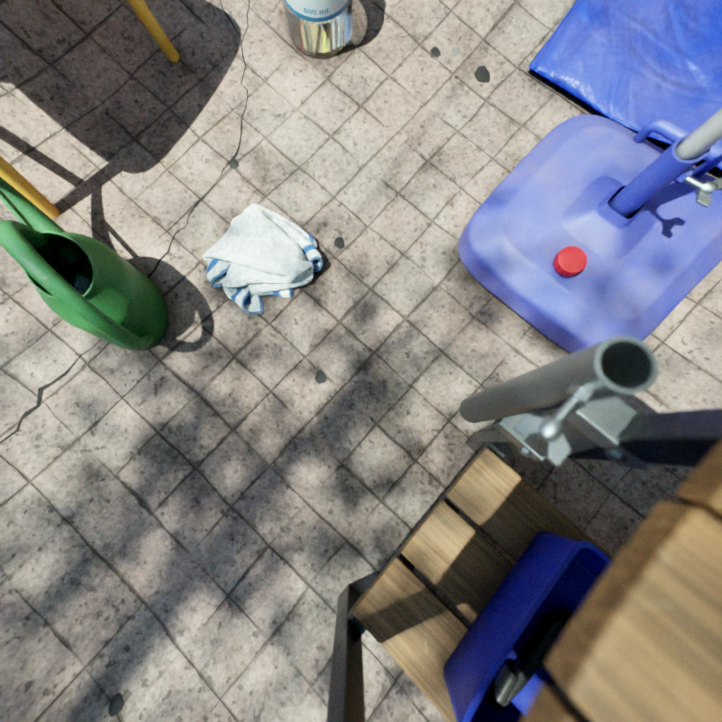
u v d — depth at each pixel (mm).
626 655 205
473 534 659
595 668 204
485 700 616
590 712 201
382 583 644
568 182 853
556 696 213
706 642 207
